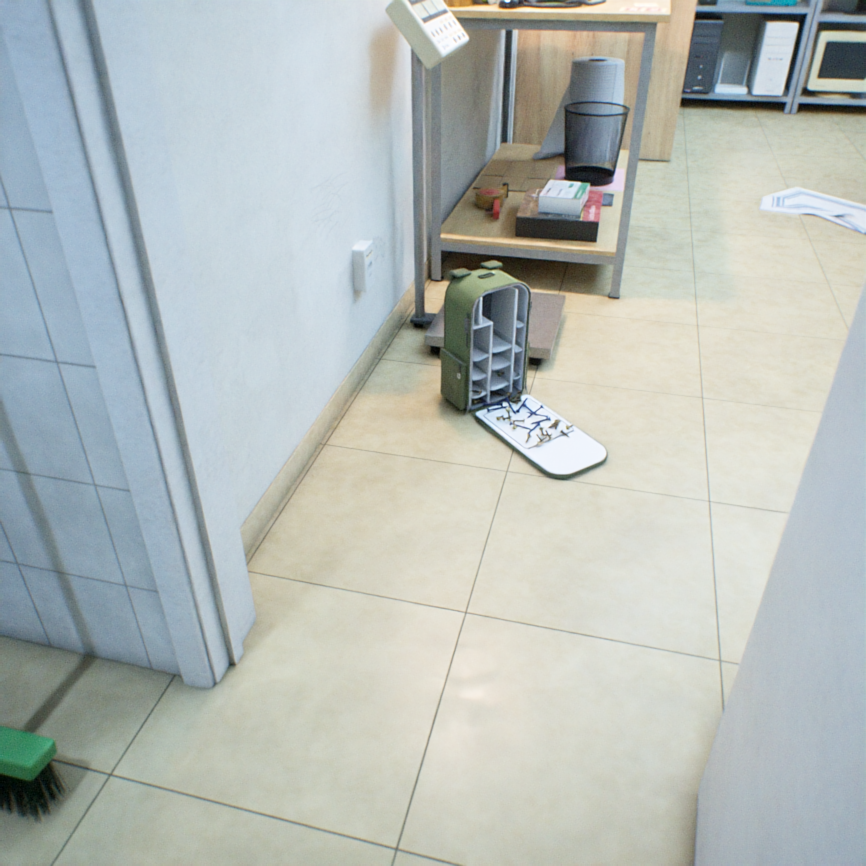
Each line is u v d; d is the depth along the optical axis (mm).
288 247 1578
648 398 2063
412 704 1267
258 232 1440
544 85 3948
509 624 1409
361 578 1509
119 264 895
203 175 1230
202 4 1163
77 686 1300
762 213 3326
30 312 963
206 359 1118
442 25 1952
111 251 883
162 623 1248
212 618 1249
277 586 1492
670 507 1684
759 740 783
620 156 3506
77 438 1064
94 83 813
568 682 1302
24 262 923
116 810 1120
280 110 1460
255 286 1458
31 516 1184
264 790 1144
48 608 1308
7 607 1338
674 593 1471
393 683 1302
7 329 988
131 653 1318
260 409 1553
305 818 1108
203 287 1276
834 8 4947
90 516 1148
